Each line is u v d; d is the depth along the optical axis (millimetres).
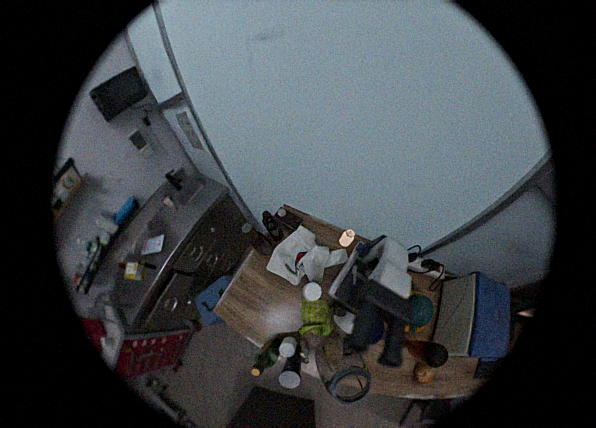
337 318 343
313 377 778
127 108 353
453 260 395
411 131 214
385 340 137
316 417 475
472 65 64
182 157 910
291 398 610
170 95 425
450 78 103
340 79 205
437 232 356
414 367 233
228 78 285
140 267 514
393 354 106
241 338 1004
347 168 377
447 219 300
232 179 840
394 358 100
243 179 757
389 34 103
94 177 302
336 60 178
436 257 445
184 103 441
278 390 683
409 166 272
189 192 1013
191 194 1038
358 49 146
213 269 1070
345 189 445
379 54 138
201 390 541
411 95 165
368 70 169
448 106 137
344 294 330
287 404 524
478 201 203
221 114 419
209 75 288
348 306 385
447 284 361
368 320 149
